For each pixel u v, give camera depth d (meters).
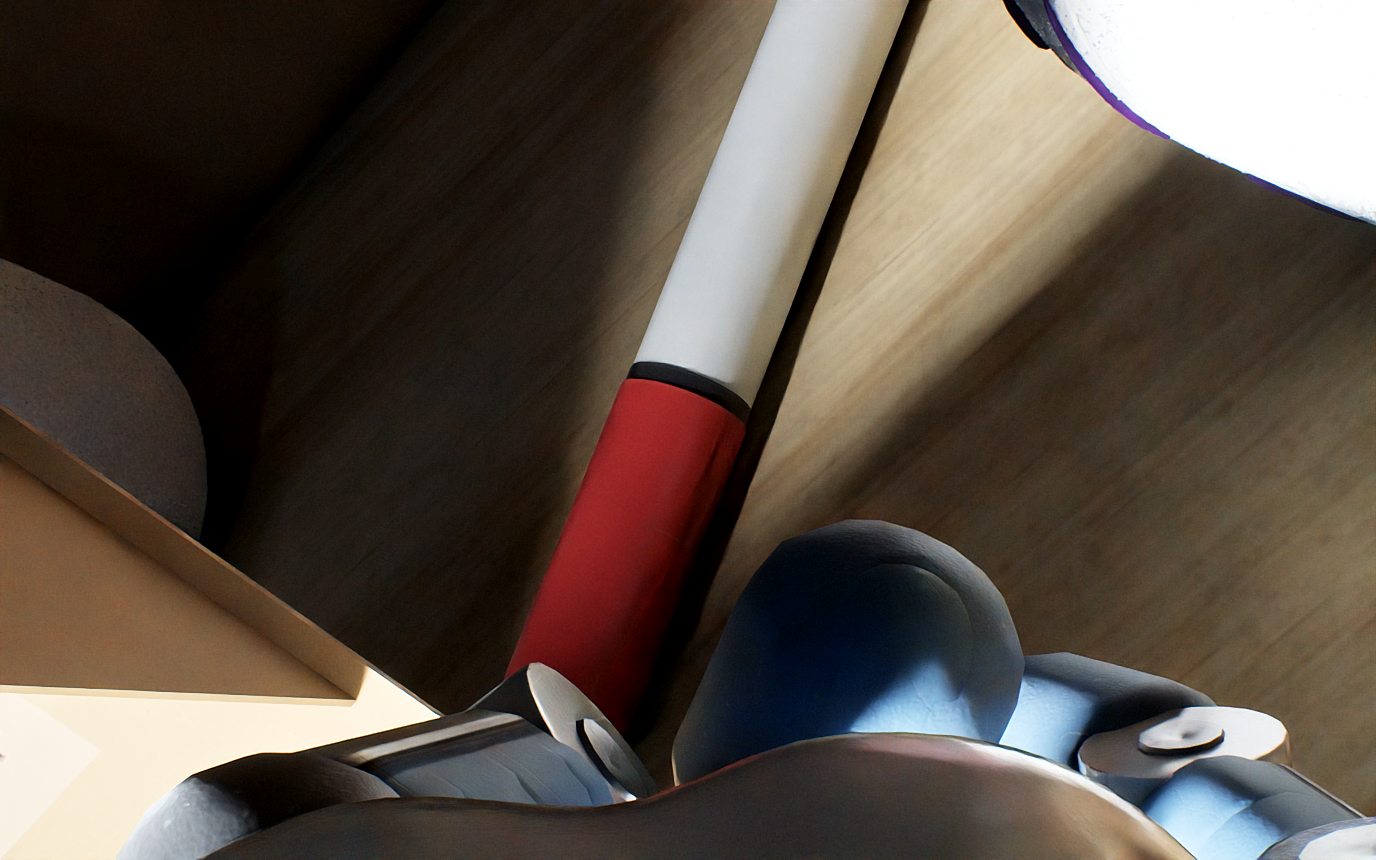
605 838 0.182
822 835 0.178
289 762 0.199
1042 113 0.480
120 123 0.607
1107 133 0.468
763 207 0.492
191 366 0.620
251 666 0.323
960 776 0.182
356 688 0.332
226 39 0.603
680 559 0.483
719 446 0.486
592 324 0.536
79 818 0.337
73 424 0.553
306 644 0.330
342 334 0.587
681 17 0.555
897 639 0.246
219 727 0.334
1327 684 0.399
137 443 0.560
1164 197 0.455
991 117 0.488
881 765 0.182
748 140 0.496
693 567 0.487
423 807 0.186
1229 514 0.421
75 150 0.608
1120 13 0.369
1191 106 0.374
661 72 0.552
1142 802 0.278
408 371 0.568
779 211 0.493
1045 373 0.456
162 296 0.627
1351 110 0.365
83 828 0.338
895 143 0.501
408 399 0.564
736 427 0.488
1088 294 0.457
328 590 0.556
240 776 0.197
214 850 0.189
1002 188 0.479
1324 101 0.365
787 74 0.498
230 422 0.601
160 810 0.198
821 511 0.477
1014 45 0.491
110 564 0.319
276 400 0.594
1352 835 0.255
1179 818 0.271
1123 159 0.464
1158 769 0.279
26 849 0.338
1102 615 0.429
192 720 0.333
